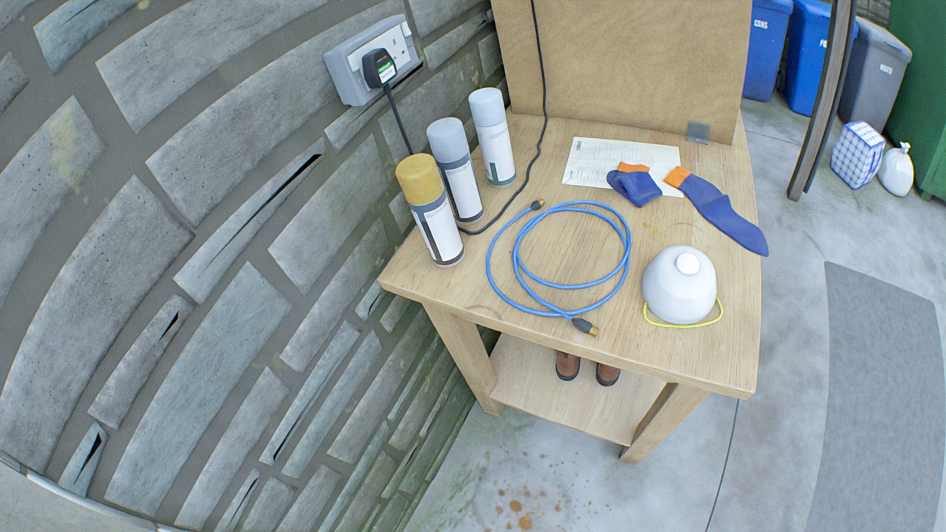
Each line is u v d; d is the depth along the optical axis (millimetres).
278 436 505
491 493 1033
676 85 646
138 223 281
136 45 227
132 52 226
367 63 442
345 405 645
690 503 834
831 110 1024
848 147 1286
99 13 174
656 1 537
